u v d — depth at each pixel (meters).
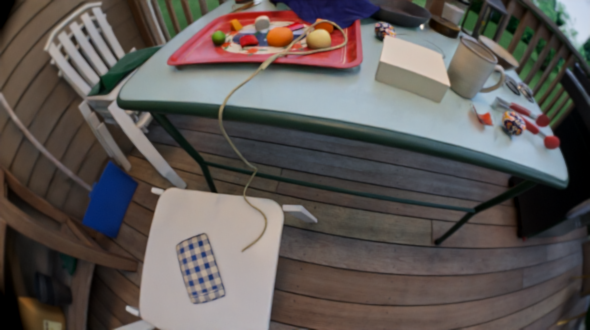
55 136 0.486
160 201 0.499
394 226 0.874
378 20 0.469
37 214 0.343
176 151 1.101
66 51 0.379
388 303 0.687
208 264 0.410
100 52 0.590
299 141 1.131
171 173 0.854
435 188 0.970
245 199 0.506
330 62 0.299
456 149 0.237
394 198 0.563
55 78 0.400
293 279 0.759
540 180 0.212
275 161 1.063
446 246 0.801
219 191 0.969
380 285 0.734
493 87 0.256
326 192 0.971
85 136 0.711
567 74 0.267
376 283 0.740
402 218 0.892
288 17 0.455
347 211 0.919
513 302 0.548
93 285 0.592
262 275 0.412
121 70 0.587
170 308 0.344
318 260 0.802
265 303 0.377
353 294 0.720
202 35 0.413
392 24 0.462
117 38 0.744
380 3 0.570
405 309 0.664
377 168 1.039
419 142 0.243
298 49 0.354
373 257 0.802
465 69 0.258
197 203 0.502
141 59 0.629
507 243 0.754
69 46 0.380
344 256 0.810
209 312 0.354
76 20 0.384
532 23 0.383
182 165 1.048
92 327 0.425
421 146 0.243
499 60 0.337
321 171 1.031
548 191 0.558
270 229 0.471
